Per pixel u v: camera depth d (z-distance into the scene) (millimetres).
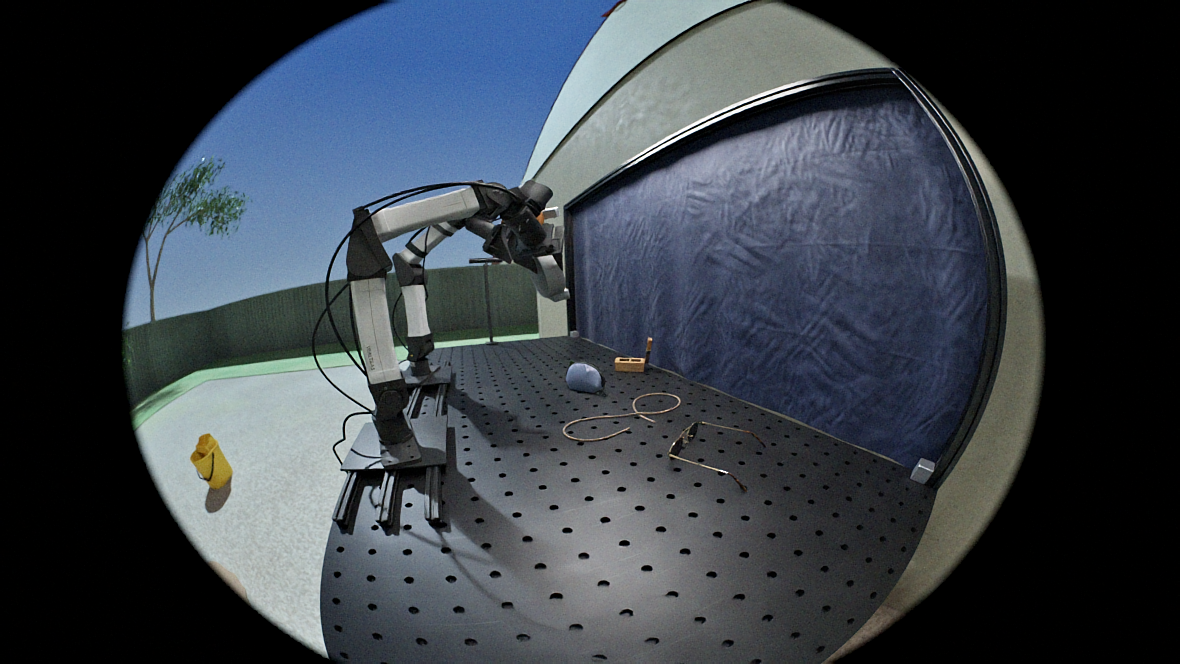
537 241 548
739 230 566
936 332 203
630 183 918
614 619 131
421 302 753
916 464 203
